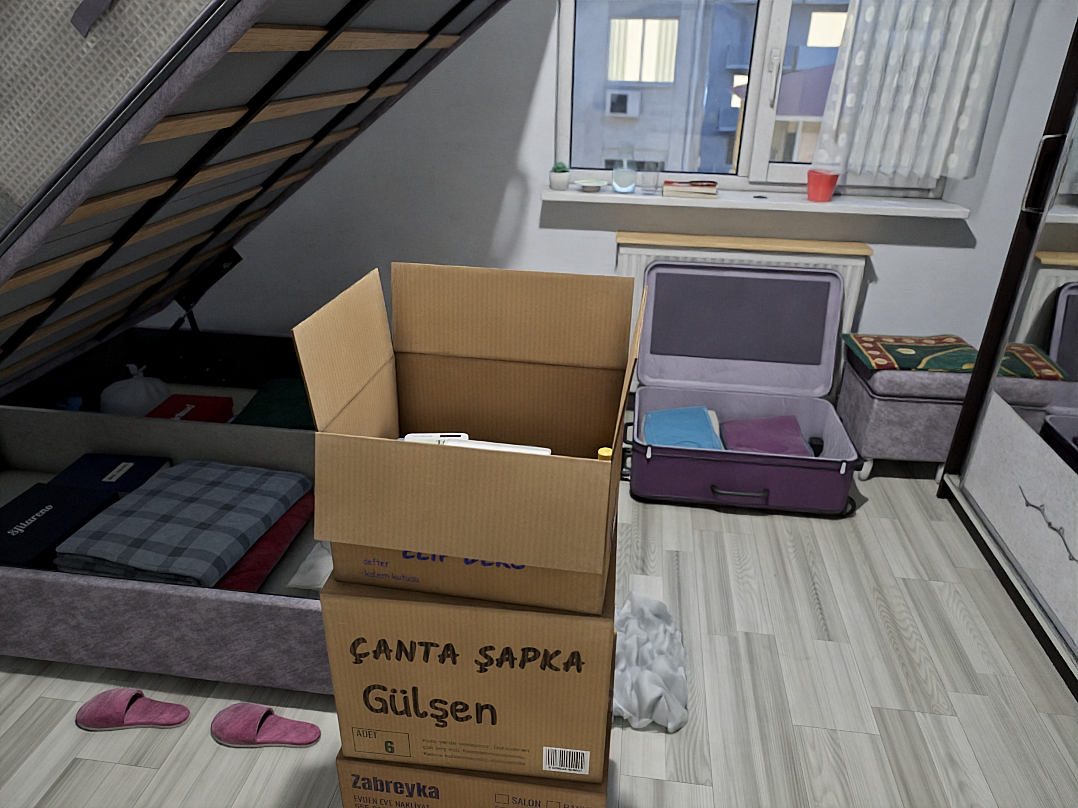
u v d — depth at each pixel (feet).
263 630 5.301
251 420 8.087
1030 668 6.112
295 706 5.632
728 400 9.066
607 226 9.252
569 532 3.013
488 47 8.544
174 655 5.538
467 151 9.081
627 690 5.490
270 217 9.781
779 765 5.245
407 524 3.120
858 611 6.693
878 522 7.955
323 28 4.635
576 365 3.809
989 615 6.677
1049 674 6.057
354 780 3.920
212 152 5.128
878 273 9.067
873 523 7.937
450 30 7.460
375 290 3.716
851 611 6.692
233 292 10.326
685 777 5.146
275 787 5.021
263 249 9.989
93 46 3.751
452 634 3.414
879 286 9.132
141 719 5.428
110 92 3.854
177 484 6.869
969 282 8.972
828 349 8.911
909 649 6.281
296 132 6.695
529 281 3.715
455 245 9.615
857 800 5.012
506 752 3.727
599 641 3.341
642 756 5.291
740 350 9.023
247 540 6.266
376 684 3.608
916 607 6.755
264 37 4.017
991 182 8.464
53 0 3.682
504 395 3.950
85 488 7.116
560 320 3.750
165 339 9.792
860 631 6.464
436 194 9.360
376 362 3.722
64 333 7.343
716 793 5.040
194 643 5.453
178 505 6.533
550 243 9.439
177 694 5.714
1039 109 8.089
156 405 9.263
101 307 7.258
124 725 5.394
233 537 6.170
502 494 3.032
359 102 7.131
